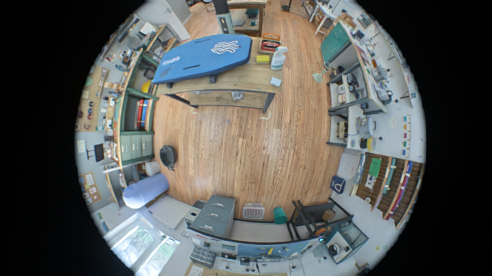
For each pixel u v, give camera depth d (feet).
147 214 2.815
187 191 5.179
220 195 5.080
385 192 1.113
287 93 4.504
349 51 2.057
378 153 2.075
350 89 2.765
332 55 3.027
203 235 2.114
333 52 2.851
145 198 2.958
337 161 4.671
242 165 4.879
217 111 4.708
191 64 1.685
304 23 3.731
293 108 4.558
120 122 2.159
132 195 2.221
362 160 2.771
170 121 4.848
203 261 1.642
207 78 2.048
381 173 1.708
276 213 4.481
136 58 1.679
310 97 4.458
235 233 3.936
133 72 2.002
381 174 1.696
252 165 4.860
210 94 3.876
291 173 4.826
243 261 1.948
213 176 4.993
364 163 2.848
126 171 3.295
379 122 2.026
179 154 4.984
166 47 3.437
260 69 1.989
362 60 1.362
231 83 2.045
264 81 2.015
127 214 1.773
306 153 4.713
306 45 4.079
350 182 3.590
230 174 4.943
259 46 1.821
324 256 1.752
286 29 3.980
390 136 1.422
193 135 4.854
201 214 3.115
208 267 1.586
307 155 4.719
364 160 2.809
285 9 3.306
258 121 4.680
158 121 4.886
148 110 4.190
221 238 2.154
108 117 1.590
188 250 2.118
